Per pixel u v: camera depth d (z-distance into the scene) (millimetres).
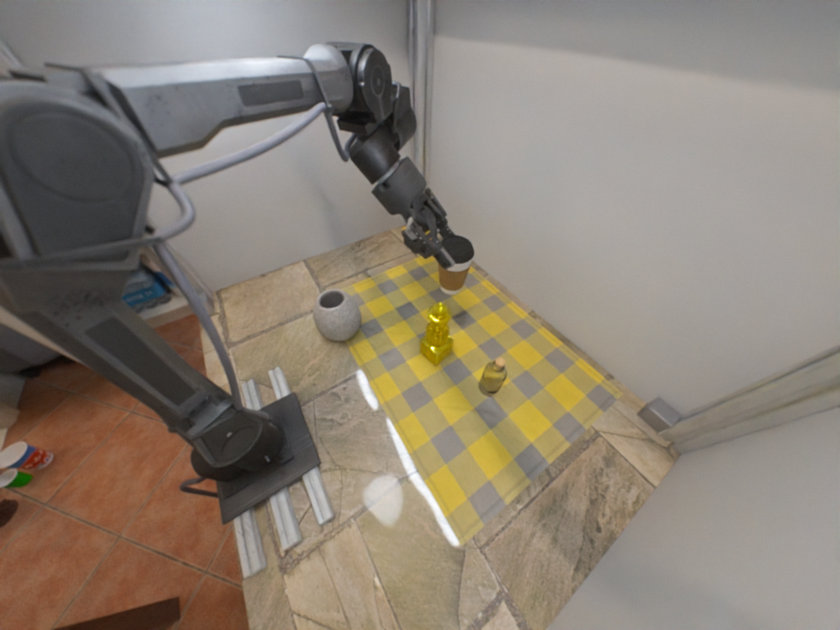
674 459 429
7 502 917
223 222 578
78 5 328
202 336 573
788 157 252
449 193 711
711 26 257
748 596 182
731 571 206
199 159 490
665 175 334
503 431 454
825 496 200
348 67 262
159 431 1115
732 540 229
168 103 162
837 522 179
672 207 342
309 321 604
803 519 198
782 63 233
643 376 472
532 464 422
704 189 310
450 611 318
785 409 301
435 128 649
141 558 858
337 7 460
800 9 215
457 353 553
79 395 1209
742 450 324
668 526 307
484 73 480
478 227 672
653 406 449
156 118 160
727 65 259
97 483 989
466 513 380
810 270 269
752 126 262
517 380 516
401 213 390
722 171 292
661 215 355
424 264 738
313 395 492
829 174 237
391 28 520
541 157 459
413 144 689
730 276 323
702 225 325
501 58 443
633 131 342
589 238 449
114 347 183
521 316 621
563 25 354
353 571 340
